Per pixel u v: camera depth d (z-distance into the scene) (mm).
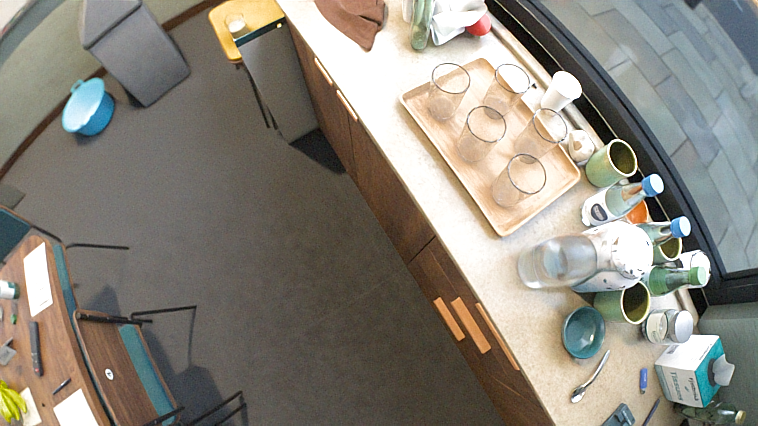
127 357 750
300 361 1339
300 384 1314
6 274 660
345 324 1384
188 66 1707
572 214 600
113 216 1470
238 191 1517
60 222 1450
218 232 1466
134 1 1057
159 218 1475
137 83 1442
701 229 533
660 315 496
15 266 670
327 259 1450
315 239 1470
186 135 1589
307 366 1335
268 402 1288
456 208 596
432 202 598
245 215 1489
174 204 1494
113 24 1060
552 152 624
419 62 675
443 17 642
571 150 612
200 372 1305
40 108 1465
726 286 477
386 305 1408
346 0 721
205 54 1729
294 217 1492
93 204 1483
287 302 1400
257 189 1521
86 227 1449
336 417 1283
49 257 690
